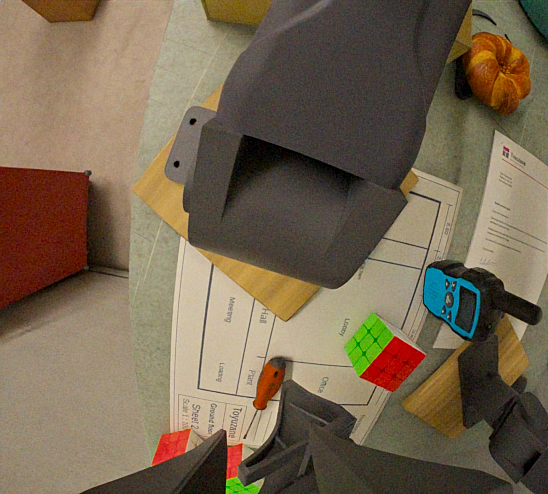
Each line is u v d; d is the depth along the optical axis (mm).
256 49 54
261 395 261
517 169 251
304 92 59
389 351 223
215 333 265
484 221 261
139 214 234
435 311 247
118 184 1034
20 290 586
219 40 204
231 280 255
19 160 944
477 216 262
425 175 247
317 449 75
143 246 241
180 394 281
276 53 53
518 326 305
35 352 461
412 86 54
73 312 688
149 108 213
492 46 188
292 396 217
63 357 487
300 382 287
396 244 260
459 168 248
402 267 266
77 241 890
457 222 261
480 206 259
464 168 249
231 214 85
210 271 251
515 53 194
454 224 261
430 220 258
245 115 65
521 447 173
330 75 56
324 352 280
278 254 94
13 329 499
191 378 276
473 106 234
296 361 280
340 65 54
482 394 269
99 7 820
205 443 70
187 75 210
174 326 260
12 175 506
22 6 741
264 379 257
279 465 140
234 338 268
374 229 82
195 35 200
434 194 252
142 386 276
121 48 893
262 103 62
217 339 267
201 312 259
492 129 241
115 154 1004
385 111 60
